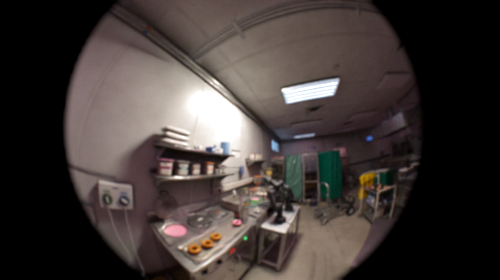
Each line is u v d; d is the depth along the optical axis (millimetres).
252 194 1869
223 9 699
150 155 756
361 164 3835
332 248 615
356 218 1001
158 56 853
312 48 1063
